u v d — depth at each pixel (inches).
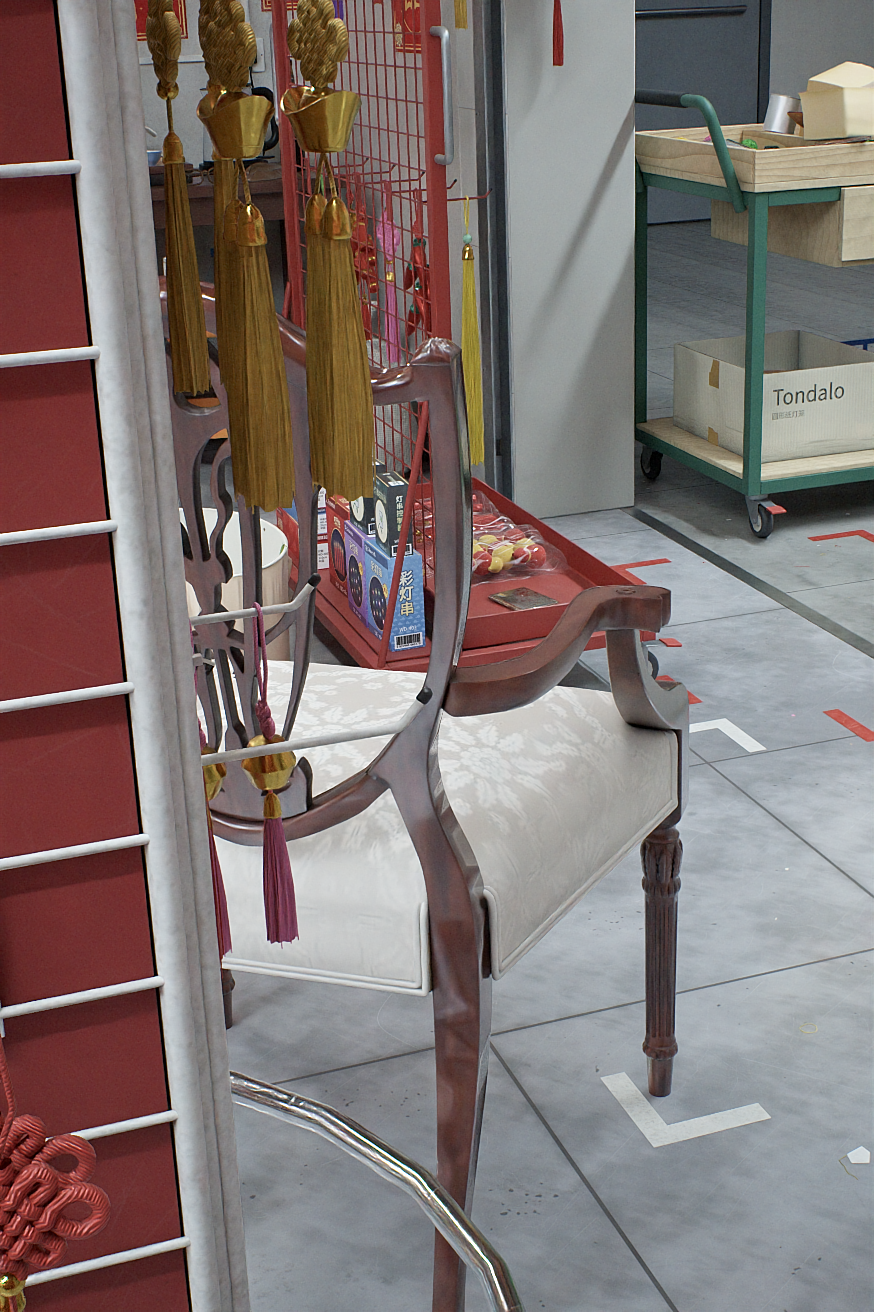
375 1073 81.10
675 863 74.40
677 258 310.32
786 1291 66.77
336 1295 67.43
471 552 53.19
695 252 316.23
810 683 123.51
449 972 59.65
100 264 19.34
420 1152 75.50
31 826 21.36
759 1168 73.68
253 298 22.74
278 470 23.50
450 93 102.33
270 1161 75.29
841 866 98.19
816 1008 84.87
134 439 20.10
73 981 22.19
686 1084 79.44
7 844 21.33
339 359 23.36
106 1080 22.79
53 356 19.52
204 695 57.53
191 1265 23.95
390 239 123.20
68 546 20.43
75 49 18.58
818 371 155.72
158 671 21.14
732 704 120.47
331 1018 85.56
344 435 23.69
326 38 22.09
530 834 62.67
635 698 66.41
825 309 258.80
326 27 22.00
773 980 87.36
